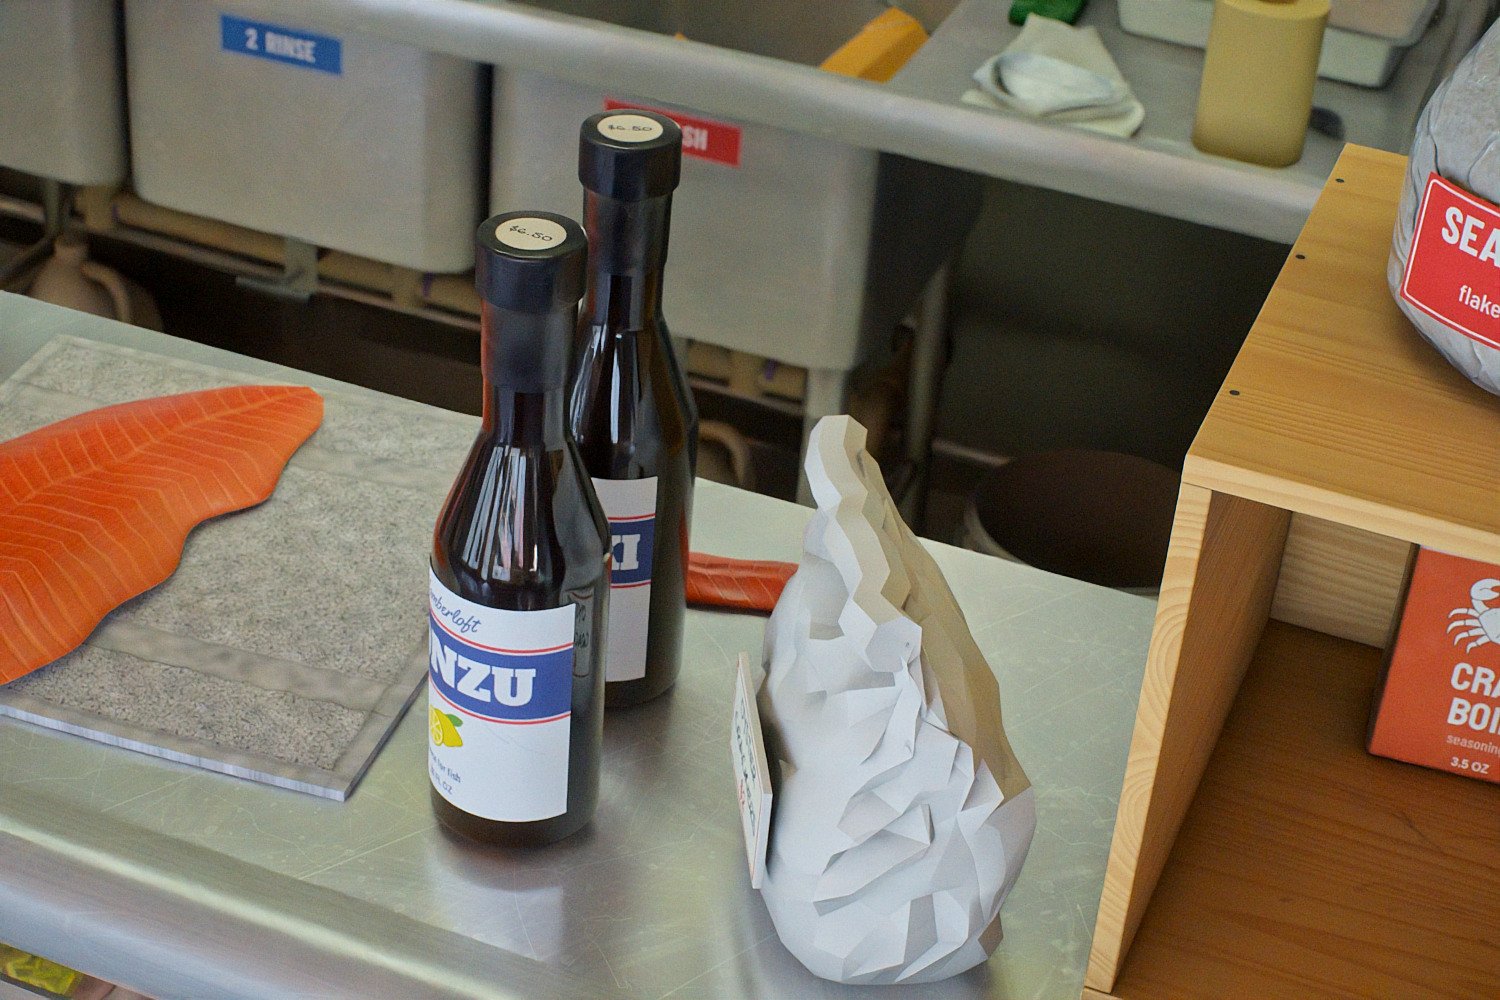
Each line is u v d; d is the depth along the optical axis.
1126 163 2.334
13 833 0.845
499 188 2.670
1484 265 0.712
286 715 0.901
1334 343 0.758
